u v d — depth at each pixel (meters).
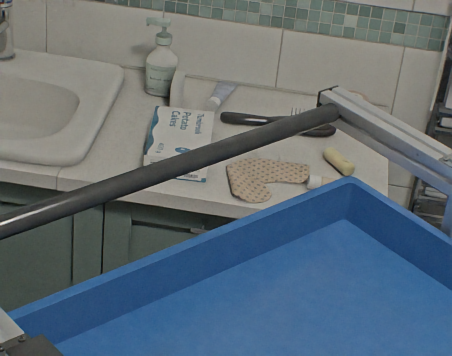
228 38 2.164
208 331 1.254
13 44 2.150
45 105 2.116
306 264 1.389
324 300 1.327
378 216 1.436
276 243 1.409
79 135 1.918
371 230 1.455
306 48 2.150
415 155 1.383
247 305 1.304
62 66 2.152
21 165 1.857
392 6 2.075
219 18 2.143
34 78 2.099
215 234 1.318
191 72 2.218
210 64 2.202
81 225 1.913
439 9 2.064
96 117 1.982
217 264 1.343
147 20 2.064
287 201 1.399
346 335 1.272
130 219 1.890
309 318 1.293
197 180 1.863
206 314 1.281
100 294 1.219
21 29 2.224
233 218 1.856
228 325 1.267
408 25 2.091
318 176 1.870
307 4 2.099
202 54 2.192
